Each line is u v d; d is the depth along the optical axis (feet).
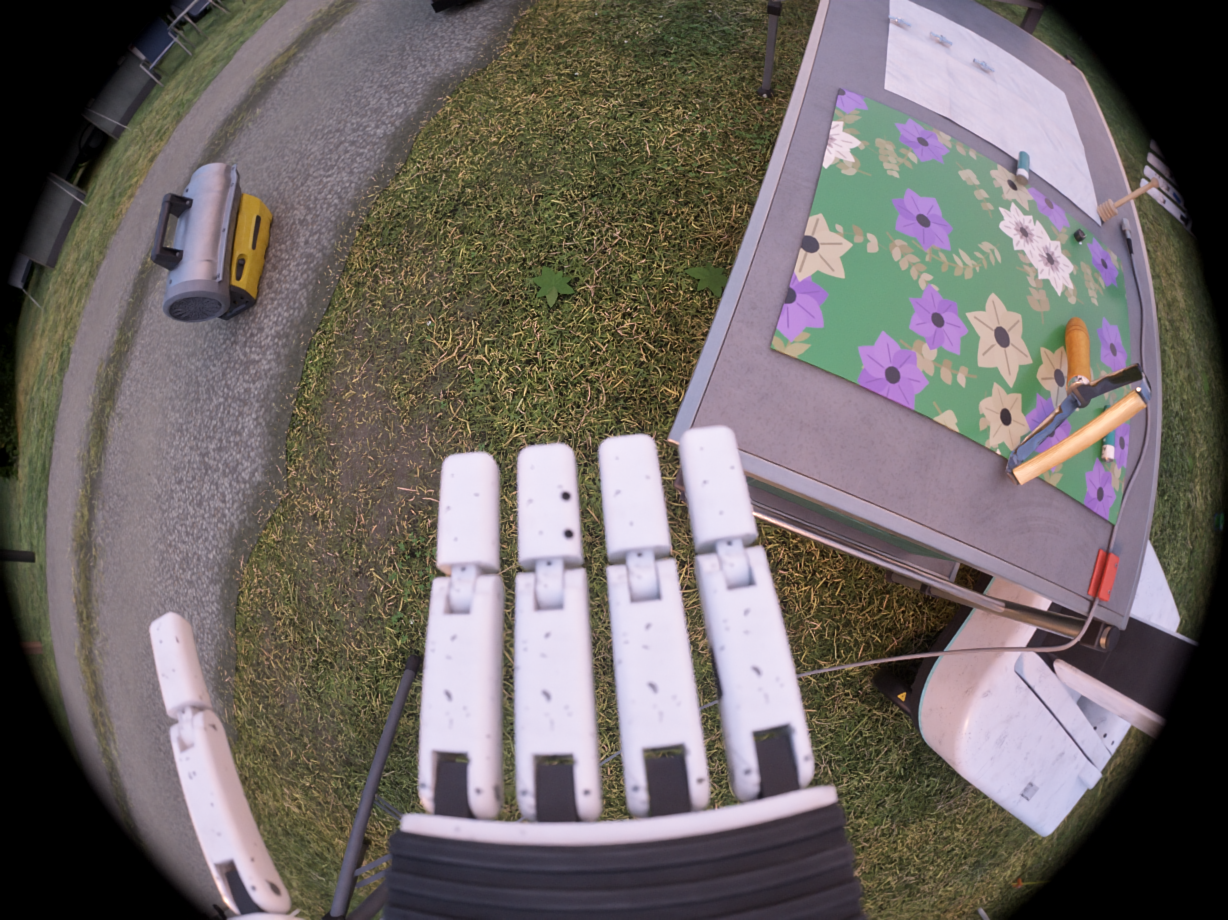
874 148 0.993
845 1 1.103
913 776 2.284
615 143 3.329
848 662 2.579
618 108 3.402
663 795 0.218
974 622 1.733
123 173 6.524
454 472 0.369
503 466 3.108
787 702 0.246
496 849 0.166
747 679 0.260
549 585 0.324
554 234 3.293
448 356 3.287
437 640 0.292
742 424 0.970
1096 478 0.771
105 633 3.935
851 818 2.350
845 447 0.928
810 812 0.170
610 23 3.535
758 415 0.967
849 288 0.959
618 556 0.346
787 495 1.970
